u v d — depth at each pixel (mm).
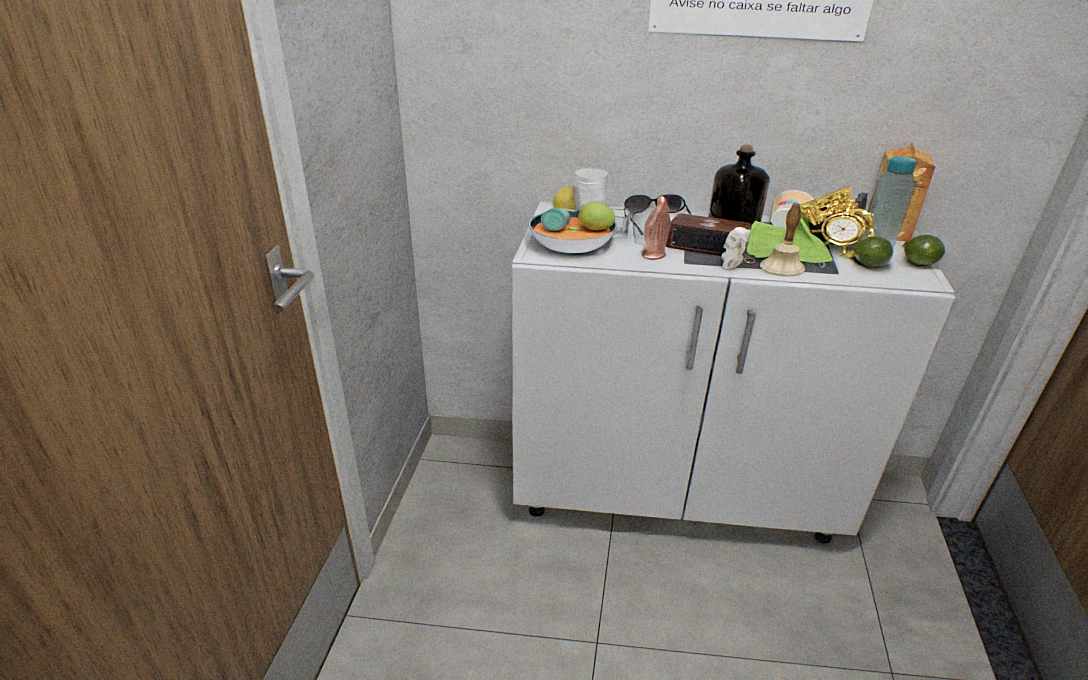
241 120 1121
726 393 1727
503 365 2232
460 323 2157
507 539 2057
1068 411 1732
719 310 1595
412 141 1841
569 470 1935
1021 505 1885
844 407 1713
